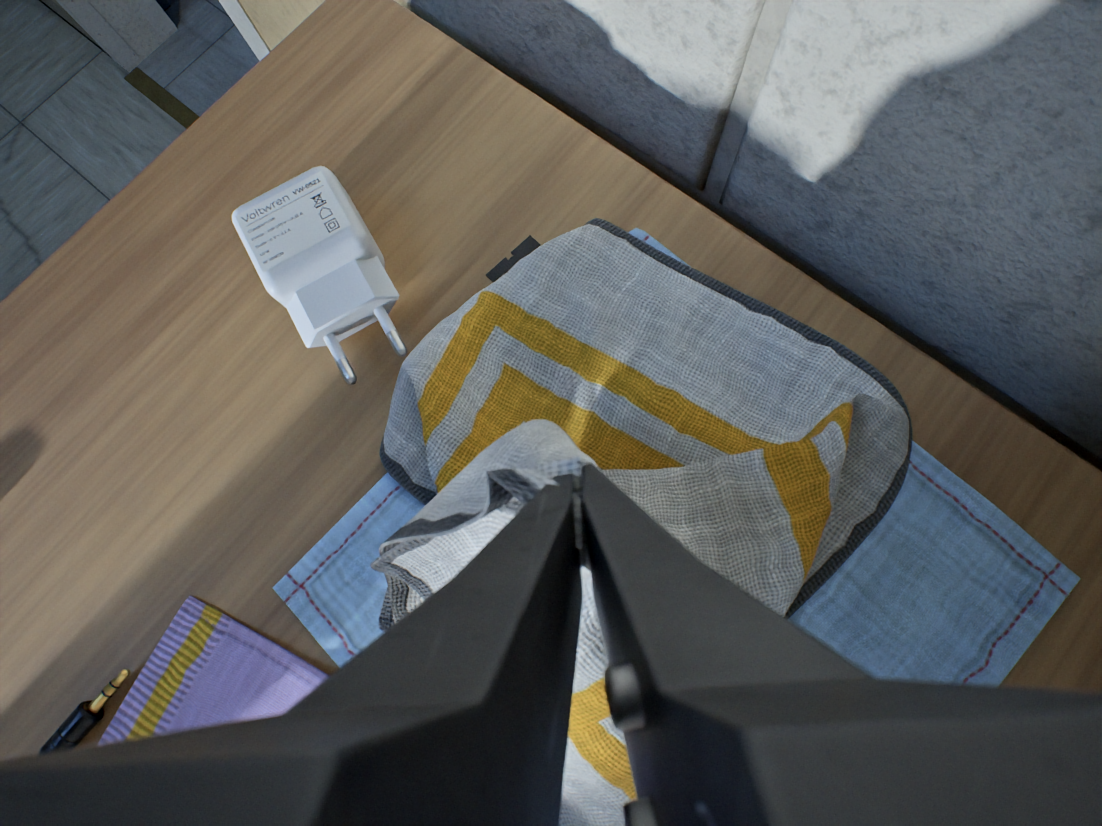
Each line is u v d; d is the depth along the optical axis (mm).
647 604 58
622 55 240
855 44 171
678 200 219
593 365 198
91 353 216
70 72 1384
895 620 179
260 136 235
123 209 230
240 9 498
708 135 244
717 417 195
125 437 207
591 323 202
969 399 196
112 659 189
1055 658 176
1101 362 202
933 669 176
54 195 1303
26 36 1417
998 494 188
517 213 221
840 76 182
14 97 1375
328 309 195
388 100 237
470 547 145
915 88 170
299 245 195
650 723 54
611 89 262
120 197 232
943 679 175
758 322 203
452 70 239
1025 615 178
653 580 63
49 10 1434
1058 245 179
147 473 204
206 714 182
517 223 220
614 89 261
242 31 543
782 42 187
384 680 51
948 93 165
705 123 240
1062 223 173
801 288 208
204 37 1390
